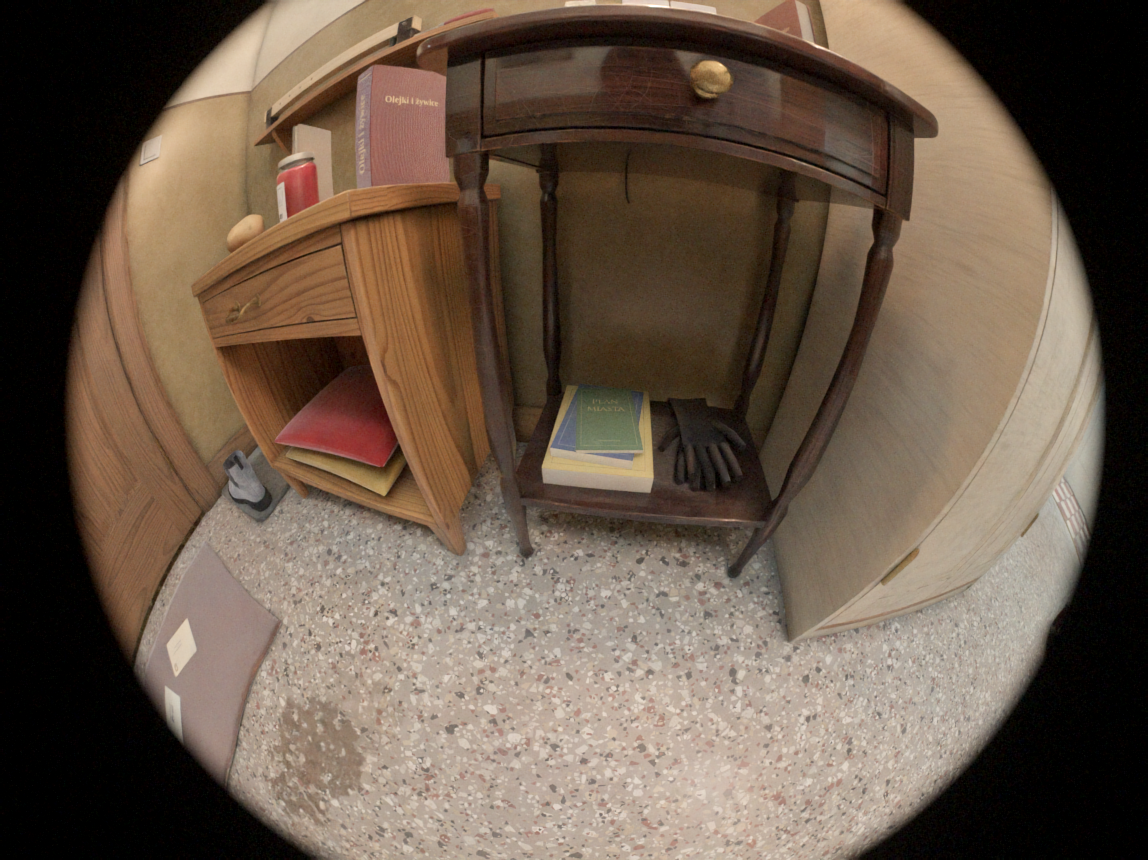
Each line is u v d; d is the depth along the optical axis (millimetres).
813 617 375
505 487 461
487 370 348
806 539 469
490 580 547
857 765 159
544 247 524
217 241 439
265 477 675
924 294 220
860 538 323
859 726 228
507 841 150
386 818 129
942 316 195
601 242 559
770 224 475
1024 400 93
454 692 365
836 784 146
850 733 225
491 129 198
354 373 658
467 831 154
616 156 272
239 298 282
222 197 382
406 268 323
